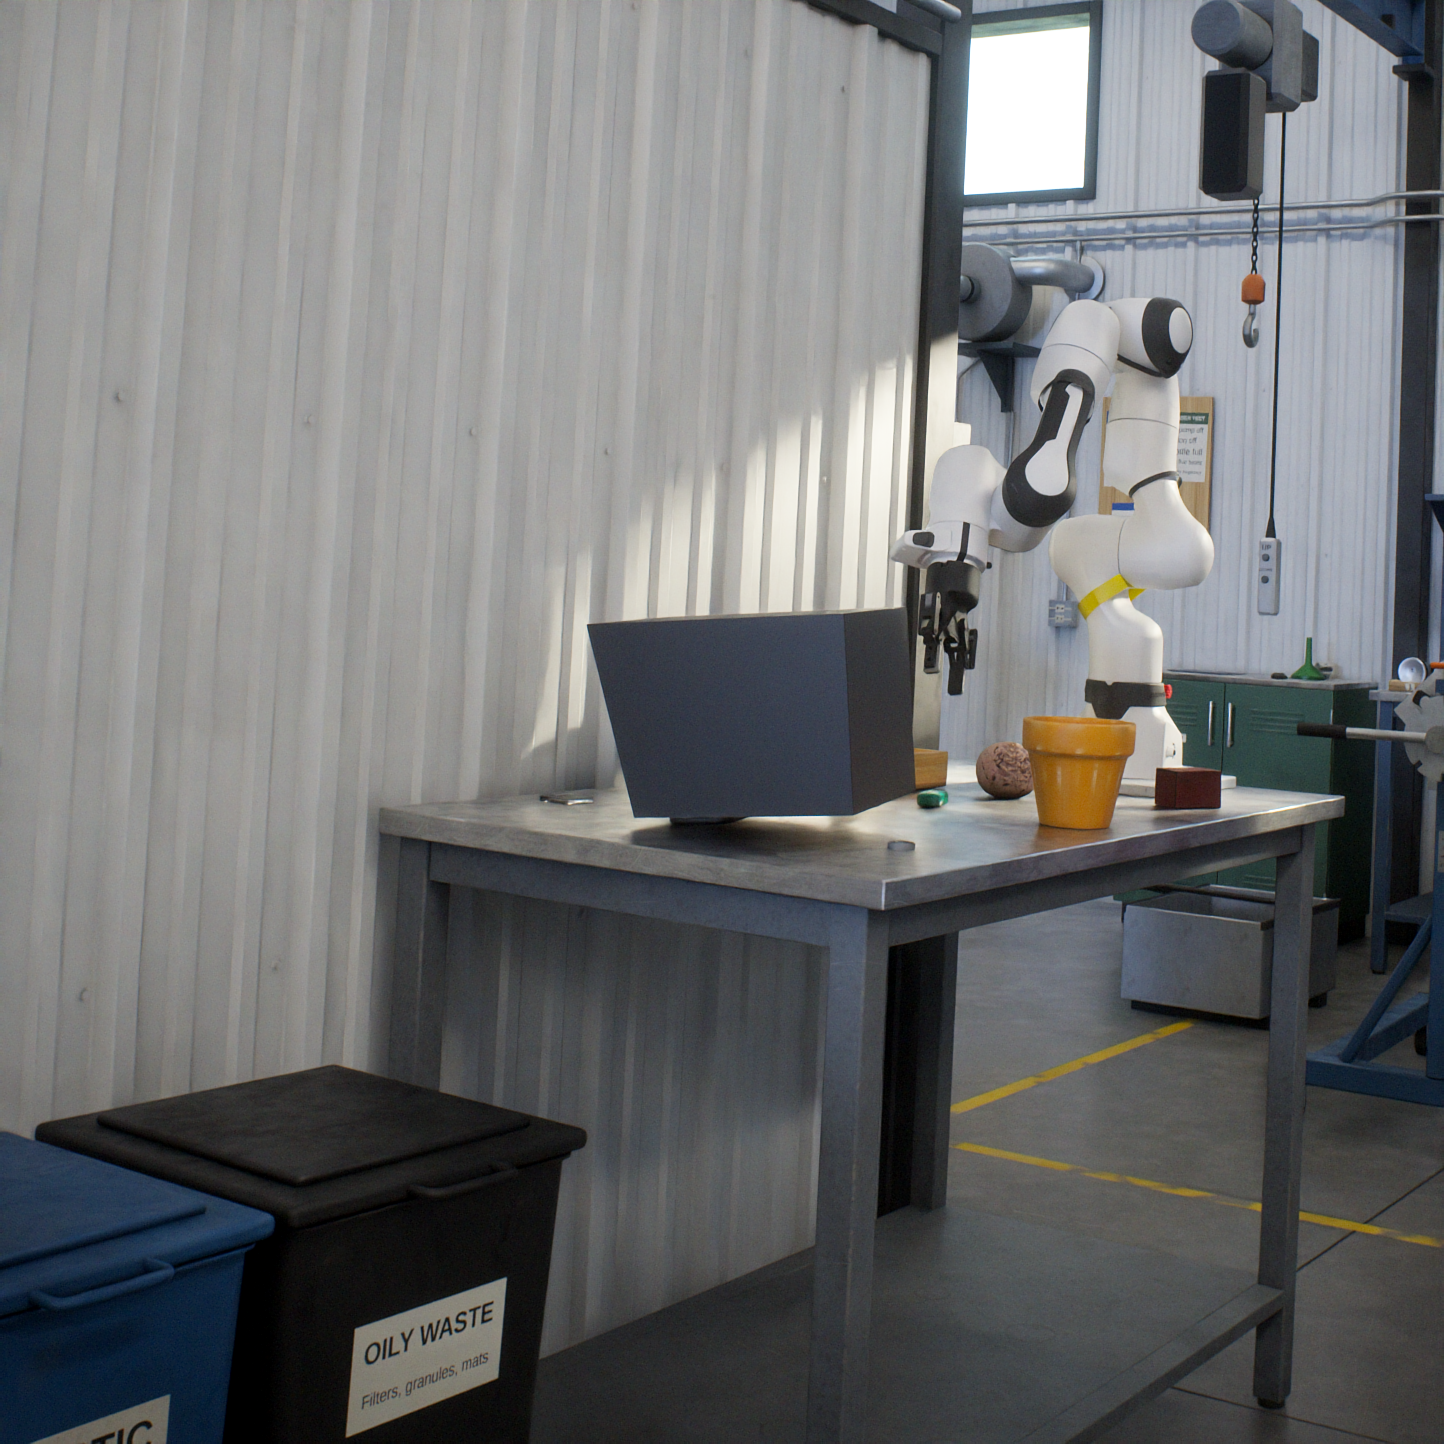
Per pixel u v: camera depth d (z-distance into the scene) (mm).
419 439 2556
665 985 2955
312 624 2404
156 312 2207
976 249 8220
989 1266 3123
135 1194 1794
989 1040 5517
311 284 2410
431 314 2573
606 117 2842
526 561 2713
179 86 2227
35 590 2099
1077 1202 4087
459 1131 2062
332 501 2414
